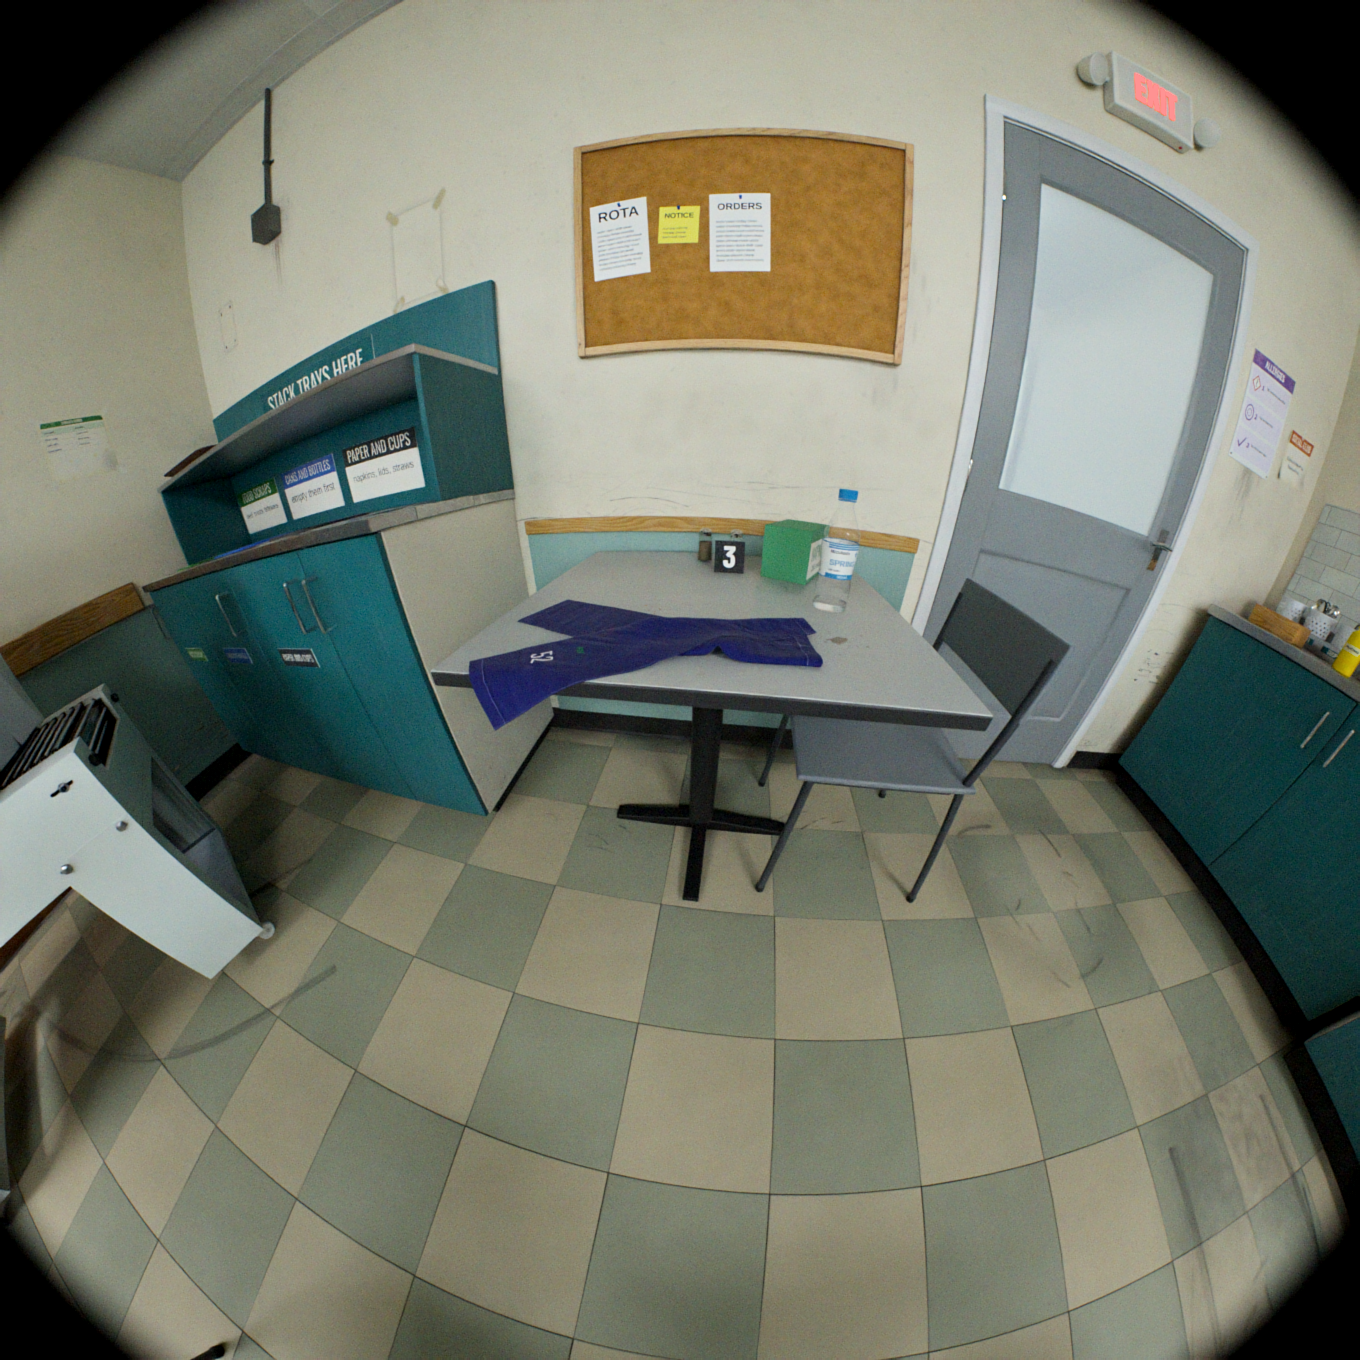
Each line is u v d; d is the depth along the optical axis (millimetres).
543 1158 444
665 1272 292
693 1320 223
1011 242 417
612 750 1439
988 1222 274
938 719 391
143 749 584
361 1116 432
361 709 884
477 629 964
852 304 611
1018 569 917
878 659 487
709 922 885
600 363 789
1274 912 381
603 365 791
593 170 463
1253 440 400
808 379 752
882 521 929
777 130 364
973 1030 592
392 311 687
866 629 577
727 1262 305
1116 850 906
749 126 373
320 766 1134
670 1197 402
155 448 652
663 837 1110
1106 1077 408
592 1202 388
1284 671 447
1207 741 723
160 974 489
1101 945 666
